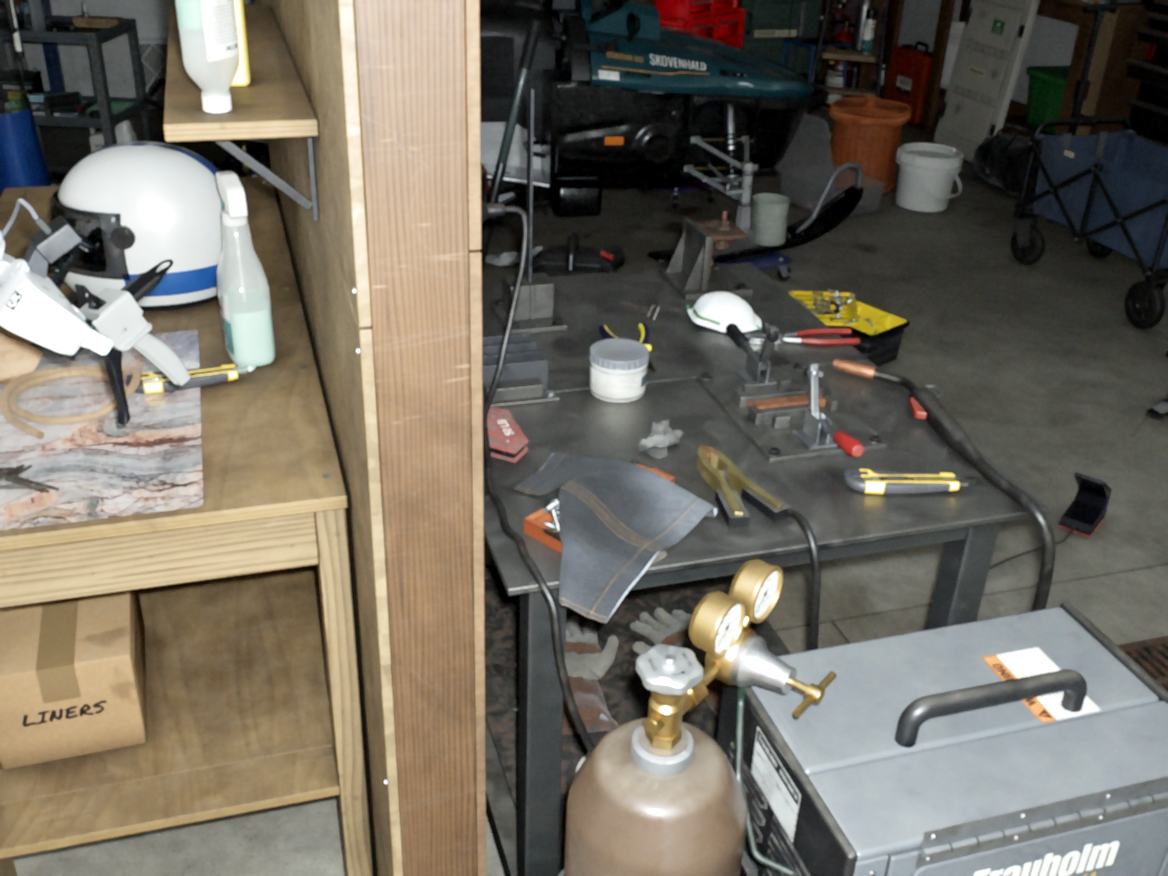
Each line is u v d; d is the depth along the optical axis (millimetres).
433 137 1043
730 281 2272
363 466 1233
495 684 2192
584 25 4429
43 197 2463
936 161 5514
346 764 1672
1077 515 3129
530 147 1941
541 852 1652
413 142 1040
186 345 1825
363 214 1057
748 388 1827
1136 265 5070
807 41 7092
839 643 2665
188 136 1265
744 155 4709
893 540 1574
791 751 1152
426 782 1409
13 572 1383
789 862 1162
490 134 4690
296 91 1418
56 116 4704
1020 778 1132
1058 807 1093
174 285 1903
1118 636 2726
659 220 5392
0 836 1586
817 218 4972
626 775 1086
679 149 4616
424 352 1140
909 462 1678
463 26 1006
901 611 2782
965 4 7457
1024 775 1136
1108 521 3179
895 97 7404
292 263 2275
